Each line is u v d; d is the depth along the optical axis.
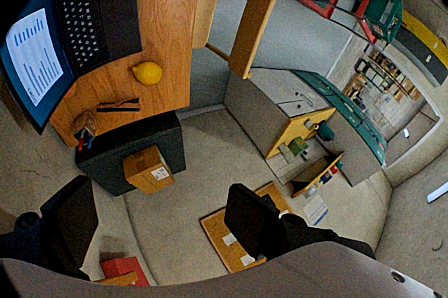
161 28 0.292
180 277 0.716
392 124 3.942
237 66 0.509
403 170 1.519
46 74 0.096
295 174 1.389
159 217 0.915
